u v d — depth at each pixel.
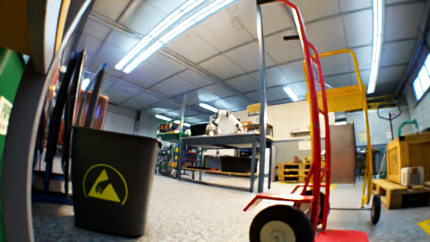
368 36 3.375
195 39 4.739
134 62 5.091
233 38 4.599
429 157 0.759
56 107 0.659
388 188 0.835
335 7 2.896
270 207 0.466
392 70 4.361
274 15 3.579
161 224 0.722
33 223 0.335
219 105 10.190
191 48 5.173
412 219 0.473
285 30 3.944
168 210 0.984
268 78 6.647
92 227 0.475
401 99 5.021
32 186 0.495
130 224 0.519
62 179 1.093
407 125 4.297
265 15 3.625
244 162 2.342
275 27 3.971
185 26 3.598
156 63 6.079
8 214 0.085
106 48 5.018
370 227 0.565
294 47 4.622
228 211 1.102
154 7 3.507
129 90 8.659
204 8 3.078
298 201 0.410
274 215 0.445
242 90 7.966
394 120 4.713
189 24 3.512
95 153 0.524
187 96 9.153
